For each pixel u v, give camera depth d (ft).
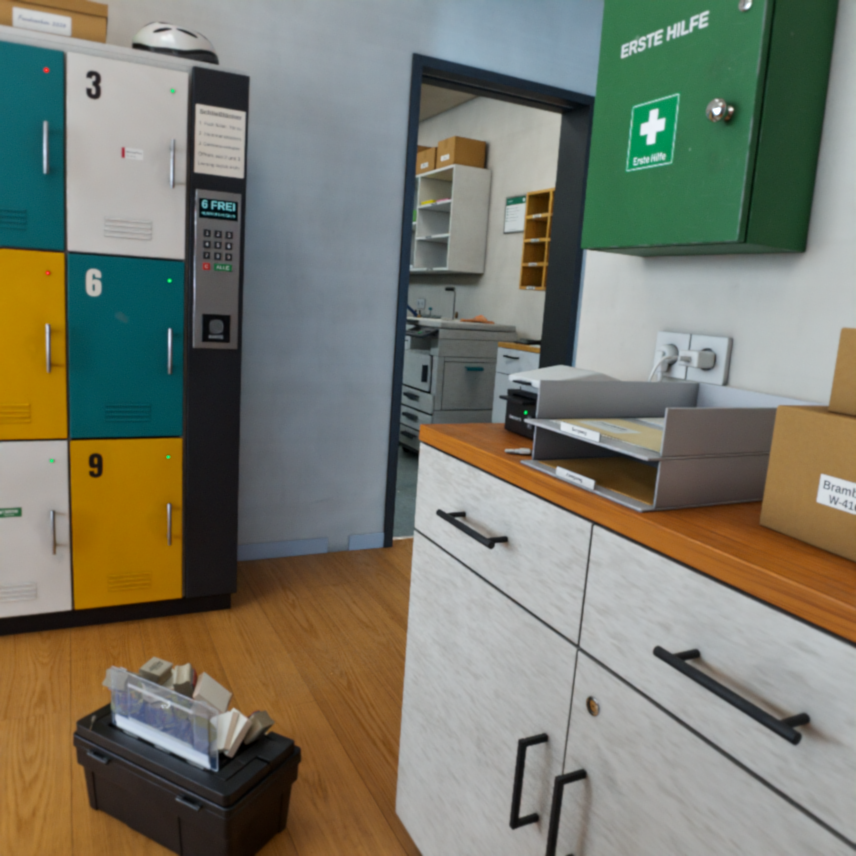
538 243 14.628
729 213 3.333
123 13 7.966
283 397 9.646
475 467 3.785
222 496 7.858
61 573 7.258
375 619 8.309
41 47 6.337
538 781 3.277
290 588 9.012
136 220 6.956
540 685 3.254
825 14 3.284
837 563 2.275
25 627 7.349
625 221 3.968
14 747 5.543
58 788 5.132
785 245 3.442
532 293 16.372
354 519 10.458
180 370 7.414
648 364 4.518
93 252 6.851
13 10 6.374
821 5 3.263
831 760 1.979
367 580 9.444
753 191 3.286
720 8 3.341
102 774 4.756
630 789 2.724
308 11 8.849
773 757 2.151
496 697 3.599
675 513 2.742
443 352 15.658
